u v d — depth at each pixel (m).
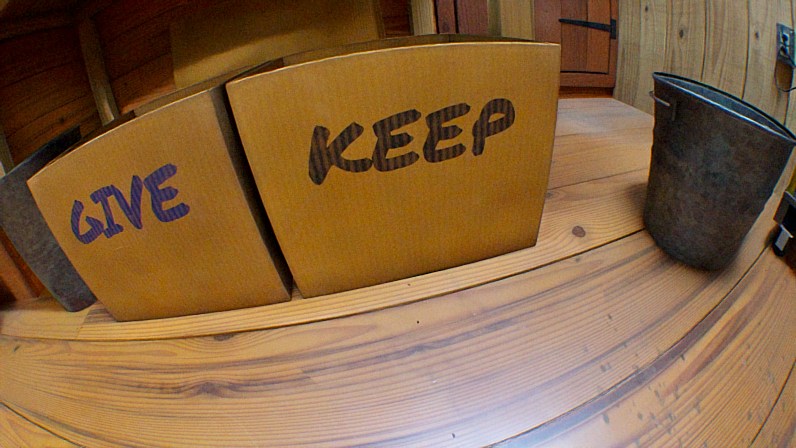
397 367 0.286
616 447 0.167
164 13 0.637
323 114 0.256
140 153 0.232
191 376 0.280
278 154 0.268
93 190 0.235
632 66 0.899
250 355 0.308
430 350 0.299
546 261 0.378
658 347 0.232
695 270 0.297
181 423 0.228
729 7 0.335
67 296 0.333
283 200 0.295
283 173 0.279
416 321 0.332
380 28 0.769
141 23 0.624
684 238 0.300
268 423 0.239
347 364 0.294
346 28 0.745
